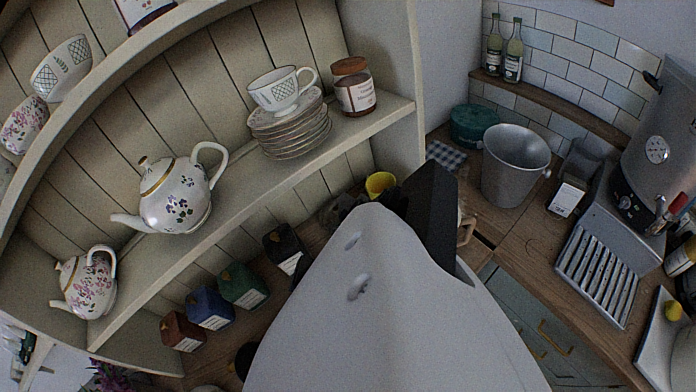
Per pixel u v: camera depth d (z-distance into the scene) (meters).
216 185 0.402
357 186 0.784
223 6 0.183
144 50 0.143
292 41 0.397
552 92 0.631
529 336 0.629
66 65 0.081
